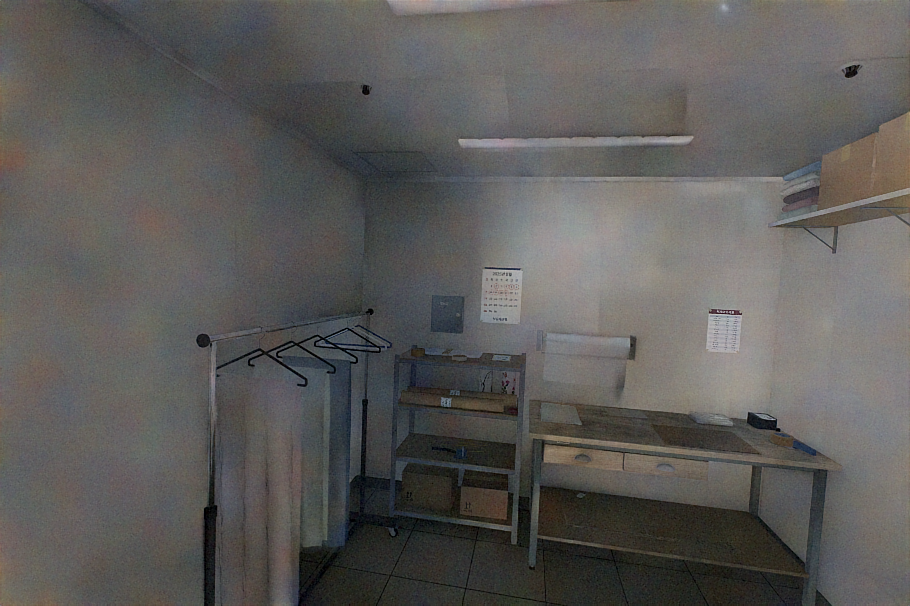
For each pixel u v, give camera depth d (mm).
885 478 1871
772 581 2433
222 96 1713
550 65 1453
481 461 2754
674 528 2537
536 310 3026
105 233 1273
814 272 2411
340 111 1941
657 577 2424
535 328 3033
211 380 1352
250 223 1923
